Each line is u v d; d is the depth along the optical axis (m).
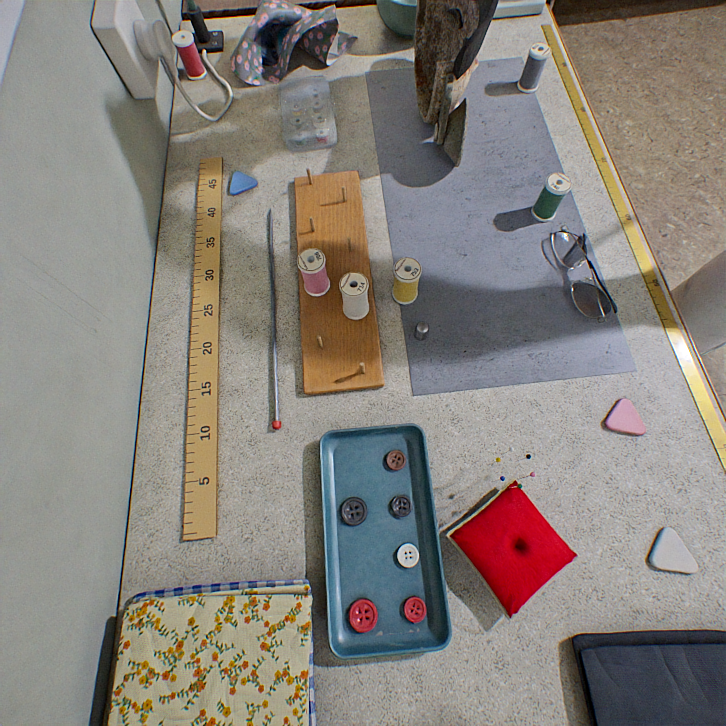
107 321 0.417
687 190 1.509
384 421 0.445
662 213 1.473
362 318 0.481
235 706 0.325
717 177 1.527
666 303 0.490
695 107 1.662
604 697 0.337
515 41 0.676
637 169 1.551
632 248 0.520
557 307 0.491
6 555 0.279
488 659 0.363
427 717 0.349
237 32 0.699
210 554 0.399
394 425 0.425
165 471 0.429
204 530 0.402
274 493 0.419
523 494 0.389
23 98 0.339
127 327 0.453
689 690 0.337
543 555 0.363
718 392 1.224
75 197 0.388
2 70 0.297
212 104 0.635
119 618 0.380
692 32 1.827
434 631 0.368
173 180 0.579
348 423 0.445
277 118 0.621
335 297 0.492
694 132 1.613
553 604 0.378
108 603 0.375
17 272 0.312
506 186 0.562
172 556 0.399
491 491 0.416
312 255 0.451
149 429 0.446
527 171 0.571
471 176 0.570
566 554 0.369
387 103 0.627
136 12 0.492
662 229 1.447
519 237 0.530
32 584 0.297
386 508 0.409
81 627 0.340
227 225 0.547
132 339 0.461
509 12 0.689
